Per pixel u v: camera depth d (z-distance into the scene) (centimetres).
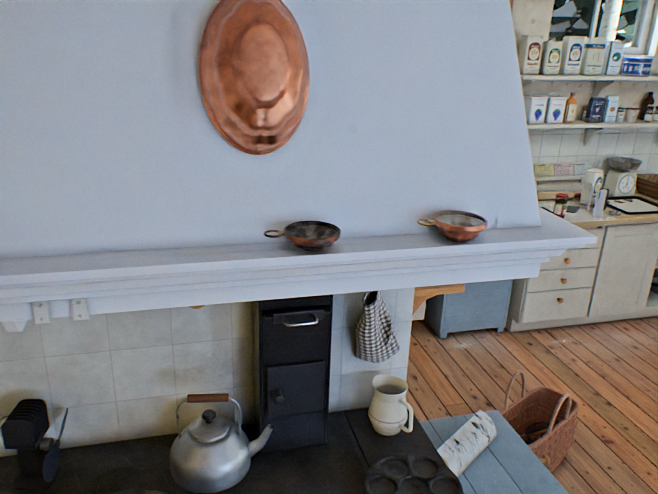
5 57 68.8
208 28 71.6
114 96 72.0
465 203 84.6
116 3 71.4
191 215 75.2
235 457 138.3
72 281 68.5
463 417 213.2
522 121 86.1
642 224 366.9
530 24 363.3
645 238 371.9
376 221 81.4
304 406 146.8
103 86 71.6
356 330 152.7
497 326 378.4
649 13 391.5
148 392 150.5
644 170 423.6
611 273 375.1
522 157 86.5
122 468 143.6
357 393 167.5
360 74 79.6
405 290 159.2
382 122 80.8
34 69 69.6
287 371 141.8
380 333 154.4
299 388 144.5
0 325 134.8
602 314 384.8
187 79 74.0
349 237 80.6
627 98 399.6
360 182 80.5
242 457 139.9
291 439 150.9
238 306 148.3
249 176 76.7
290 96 71.0
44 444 135.6
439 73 82.4
